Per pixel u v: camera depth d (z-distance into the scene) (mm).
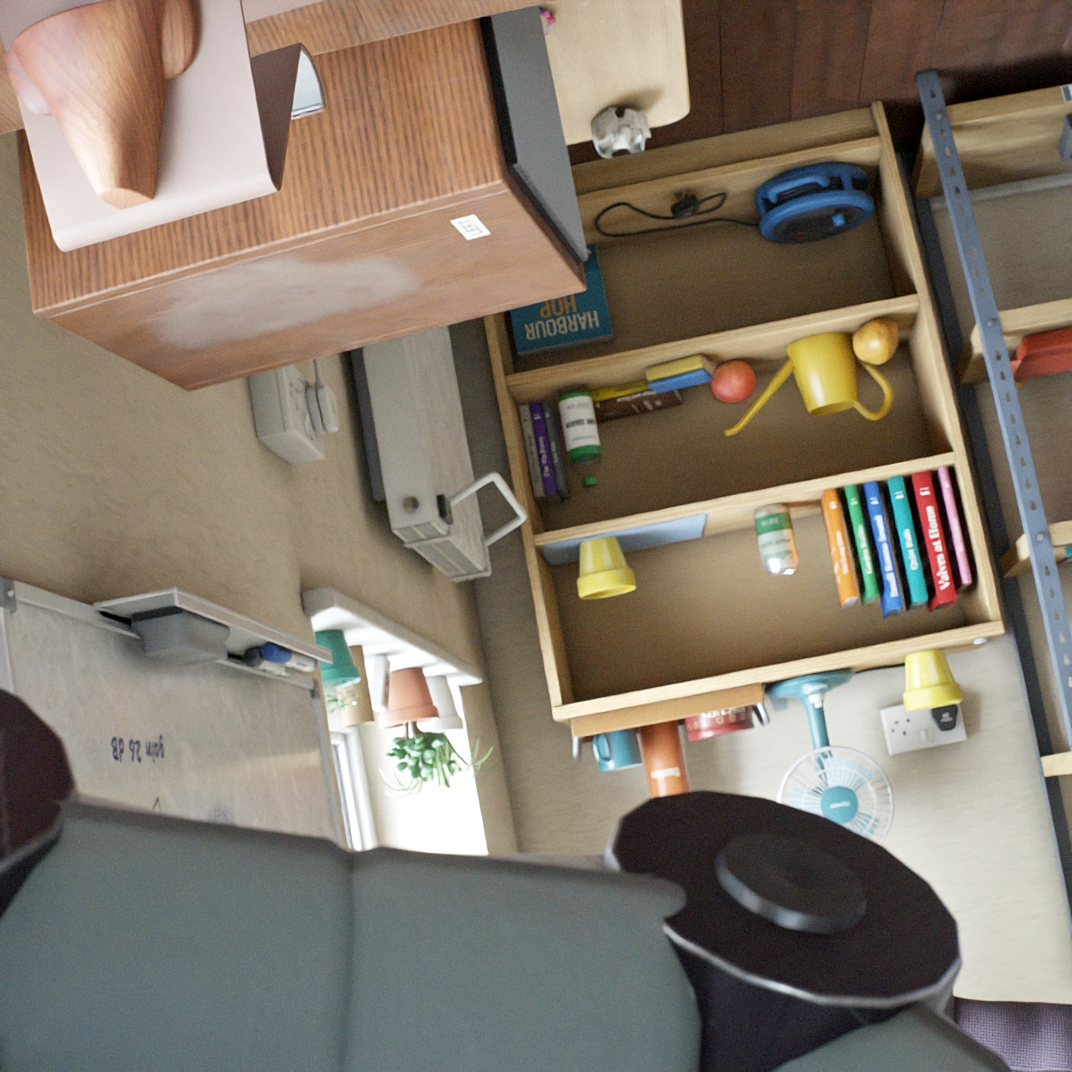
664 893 59
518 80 860
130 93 532
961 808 3154
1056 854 3088
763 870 62
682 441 3301
